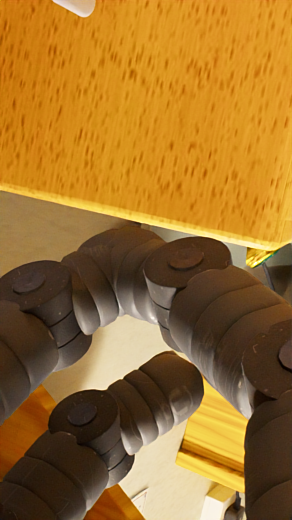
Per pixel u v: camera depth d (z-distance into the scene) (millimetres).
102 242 132
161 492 925
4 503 129
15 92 210
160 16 196
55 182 208
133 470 816
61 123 207
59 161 207
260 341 96
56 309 121
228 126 192
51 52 206
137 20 198
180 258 120
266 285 1128
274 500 75
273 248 195
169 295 115
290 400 85
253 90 190
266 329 98
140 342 742
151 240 130
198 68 194
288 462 78
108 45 201
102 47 201
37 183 210
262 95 189
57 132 207
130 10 198
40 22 206
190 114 195
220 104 192
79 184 206
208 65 193
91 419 143
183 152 196
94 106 203
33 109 209
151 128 199
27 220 508
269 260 985
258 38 188
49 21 206
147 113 199
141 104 199
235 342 99
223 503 1105
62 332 123
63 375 612
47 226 532
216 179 194
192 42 194
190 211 197
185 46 194
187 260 119
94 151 204
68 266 128
